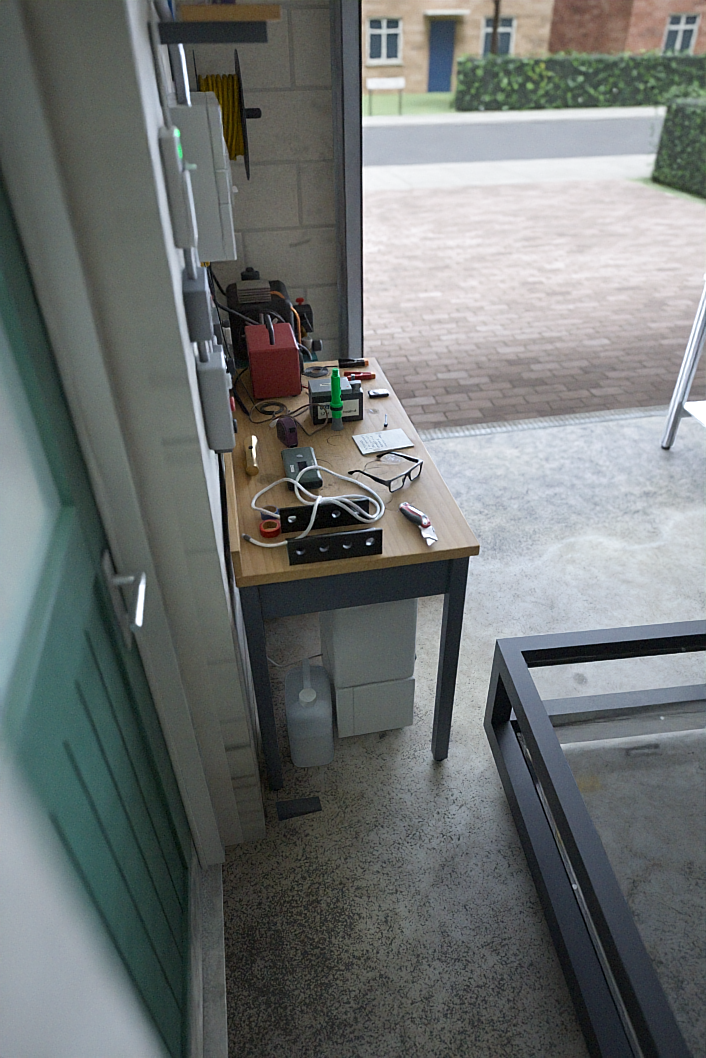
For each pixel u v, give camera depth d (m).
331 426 1.962
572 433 3.586
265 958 1.562
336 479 1.738
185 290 1.110
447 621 1.639
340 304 2.800
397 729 2.072
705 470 3.271
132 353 0.990
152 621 1.232
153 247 0.913
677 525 2.910
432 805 1.867
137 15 0.898
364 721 1.982
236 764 1.591
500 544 2.815
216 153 1.263
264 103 2.351
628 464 3.324
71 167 0.843
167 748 1.442
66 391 0.946
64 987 0.195
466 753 2.000
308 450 1.792
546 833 1.628
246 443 1.825
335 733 2.063
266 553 1.492
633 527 2.902
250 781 1.640
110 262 0.914
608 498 3.084
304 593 1.529
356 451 1.853
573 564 2.705
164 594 1.255
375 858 1.748
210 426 1.287
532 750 1.547
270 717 1.716
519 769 1.770
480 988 1.508
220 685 1.427
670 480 3.202
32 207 0.820
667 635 1.777
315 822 1.830
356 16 2.251
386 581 1.556
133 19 0.829
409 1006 1.482
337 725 1.971
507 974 1.530
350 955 1.565
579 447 3.465
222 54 2.248
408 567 1.544
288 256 2.660
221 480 1.746
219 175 1.285
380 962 1.552
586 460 3.359
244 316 2.248
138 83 0.807
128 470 1.048
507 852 1.757
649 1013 1.094
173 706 1.372
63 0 0.751
